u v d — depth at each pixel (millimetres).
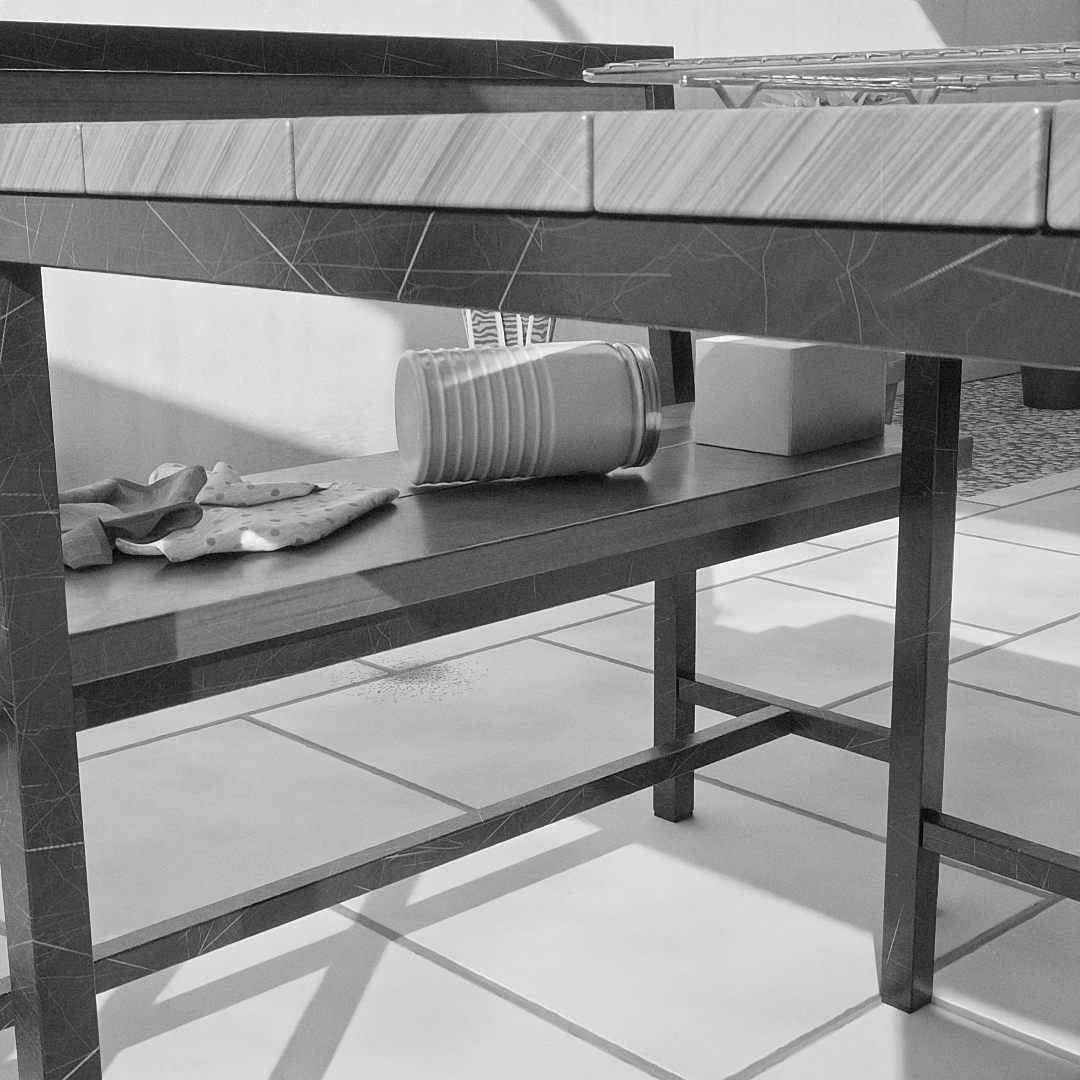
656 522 1262
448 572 1131
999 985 1487
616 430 1324
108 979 1203
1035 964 1523
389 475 1383
